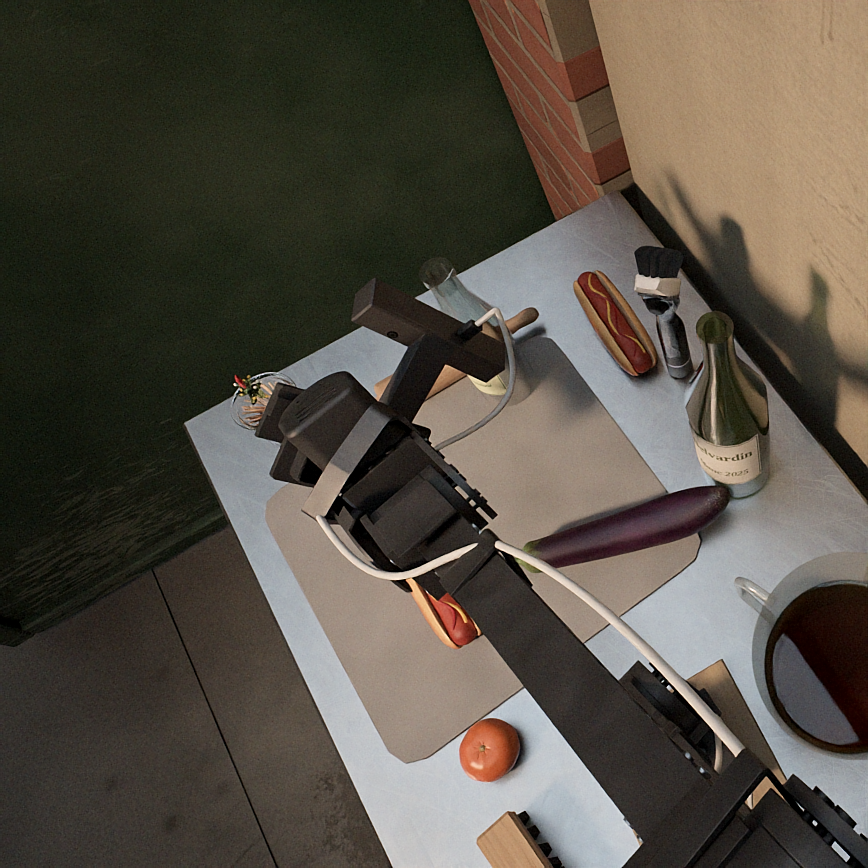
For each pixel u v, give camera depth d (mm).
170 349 1319
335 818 1509
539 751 827
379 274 1463
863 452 969
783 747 832
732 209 888
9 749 1549
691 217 1028
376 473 609
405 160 1325
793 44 593
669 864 312
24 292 1119
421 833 795
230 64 1065
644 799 359
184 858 1479
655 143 986
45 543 1453
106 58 979
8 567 1443
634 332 1003
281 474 688
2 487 1319
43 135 998
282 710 1585
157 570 1693
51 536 1450
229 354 1395
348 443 598
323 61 1133
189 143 1106
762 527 927
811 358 940
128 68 1000
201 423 969
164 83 1035
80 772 1535
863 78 542
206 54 1040
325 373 999
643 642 388
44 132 996
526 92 1169
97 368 1267
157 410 1390
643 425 977
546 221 1616
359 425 600
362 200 1331
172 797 1519
